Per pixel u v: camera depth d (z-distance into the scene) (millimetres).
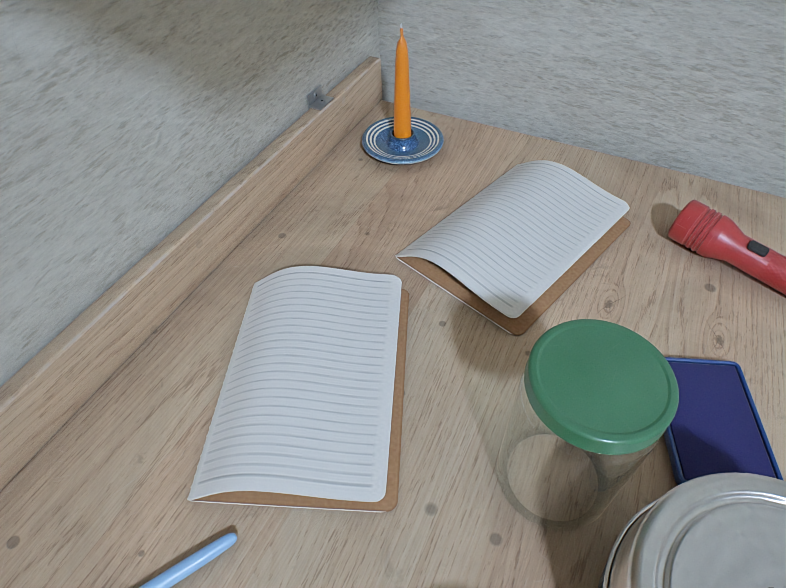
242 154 548
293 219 584
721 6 530
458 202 598
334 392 412
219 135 508
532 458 399
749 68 555
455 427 417
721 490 288
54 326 410
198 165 496
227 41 477
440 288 513
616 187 610
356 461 378
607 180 619
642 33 579
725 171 641
